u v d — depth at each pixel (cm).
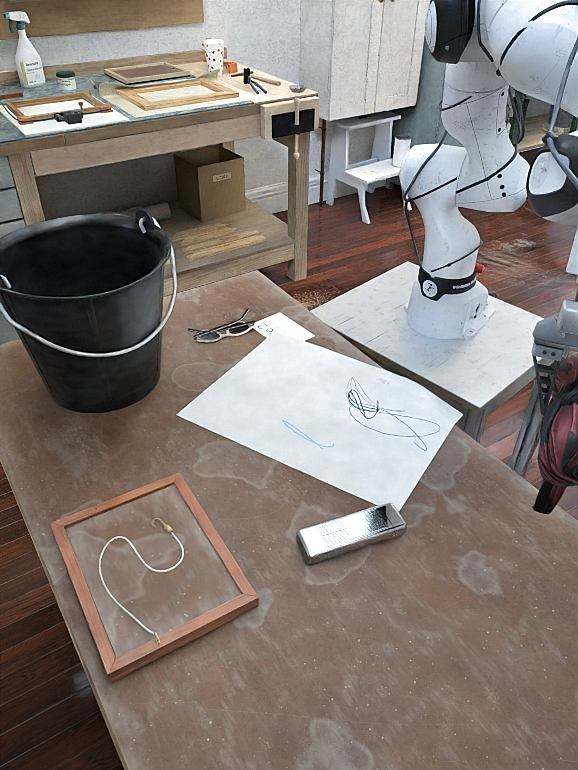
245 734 69.7
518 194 116.3
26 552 180.3
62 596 83.2
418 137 367.7
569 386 70.1
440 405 116.5
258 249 286.8
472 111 107.5
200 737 69.4
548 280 311.5
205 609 80.2
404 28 326.3
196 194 303.6
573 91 78.1
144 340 106.5
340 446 106.1
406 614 81.5
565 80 70.3
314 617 81.1
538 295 299.7
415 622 80.6
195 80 263.3
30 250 112.4
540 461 67.2
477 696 73.2
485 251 336.4
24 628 161.7
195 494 97.5
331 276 312.7
